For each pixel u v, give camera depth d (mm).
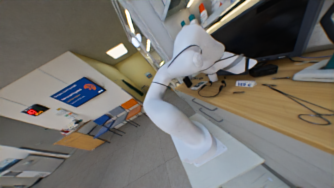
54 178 1559
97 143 1676
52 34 892
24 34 764
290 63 271
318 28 213
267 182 419
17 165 1579
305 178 236
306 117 143
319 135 120
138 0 415
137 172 826
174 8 437
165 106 146
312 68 189
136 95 2130
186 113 1245
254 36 257
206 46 169
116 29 1336
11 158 1726
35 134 1971
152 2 402
